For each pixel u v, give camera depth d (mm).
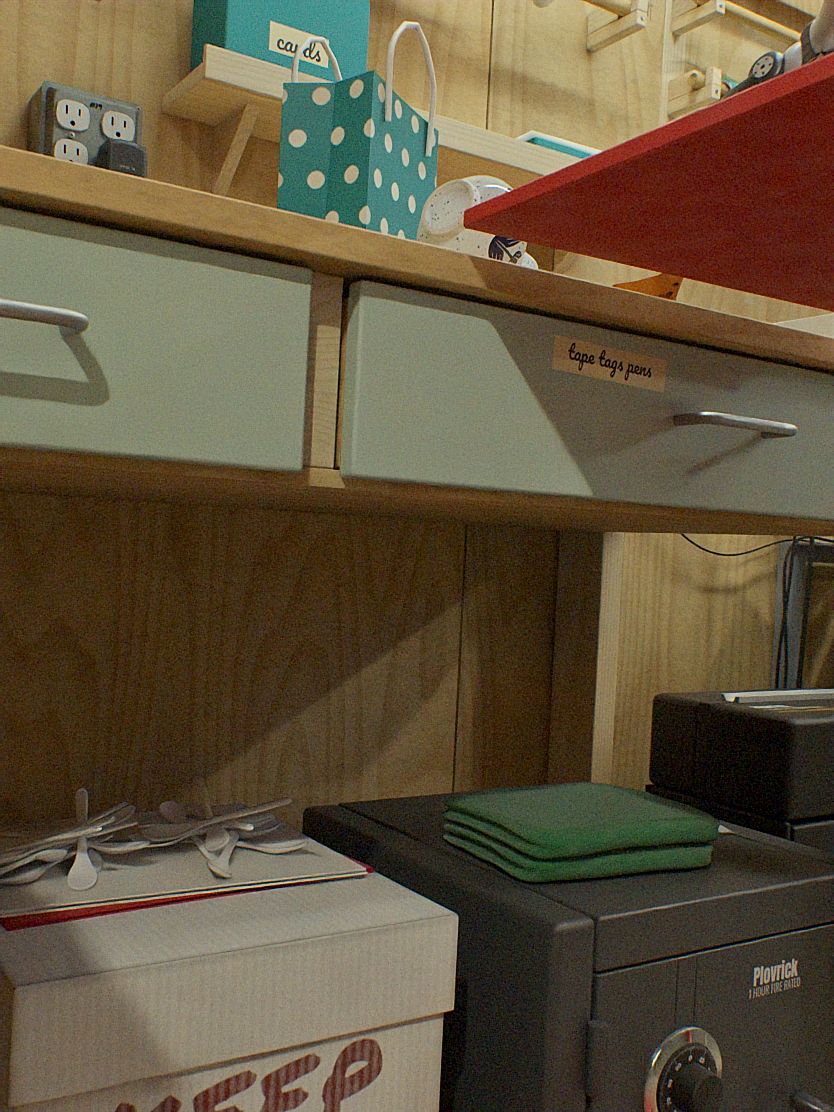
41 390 598
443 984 862
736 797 1400
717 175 590
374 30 1376
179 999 745
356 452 705
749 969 1003
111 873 904
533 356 779
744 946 998
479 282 732
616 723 1633
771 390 914
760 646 1798
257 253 671
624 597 1633
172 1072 751
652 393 842
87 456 632
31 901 815
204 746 1285
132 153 1114
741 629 1773
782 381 921
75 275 606
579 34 1553
